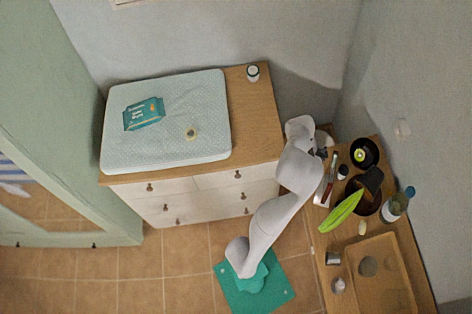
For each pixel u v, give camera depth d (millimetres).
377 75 1432
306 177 673
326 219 1148
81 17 1273
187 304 1602
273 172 1442
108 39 1385
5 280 1594
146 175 1273
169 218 1716
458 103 849
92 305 1566
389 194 1262
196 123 1368
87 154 1327
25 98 927
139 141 1322
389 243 1123
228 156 1298
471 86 783
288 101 1972
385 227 1173
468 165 807
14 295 1539
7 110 819
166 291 1650
